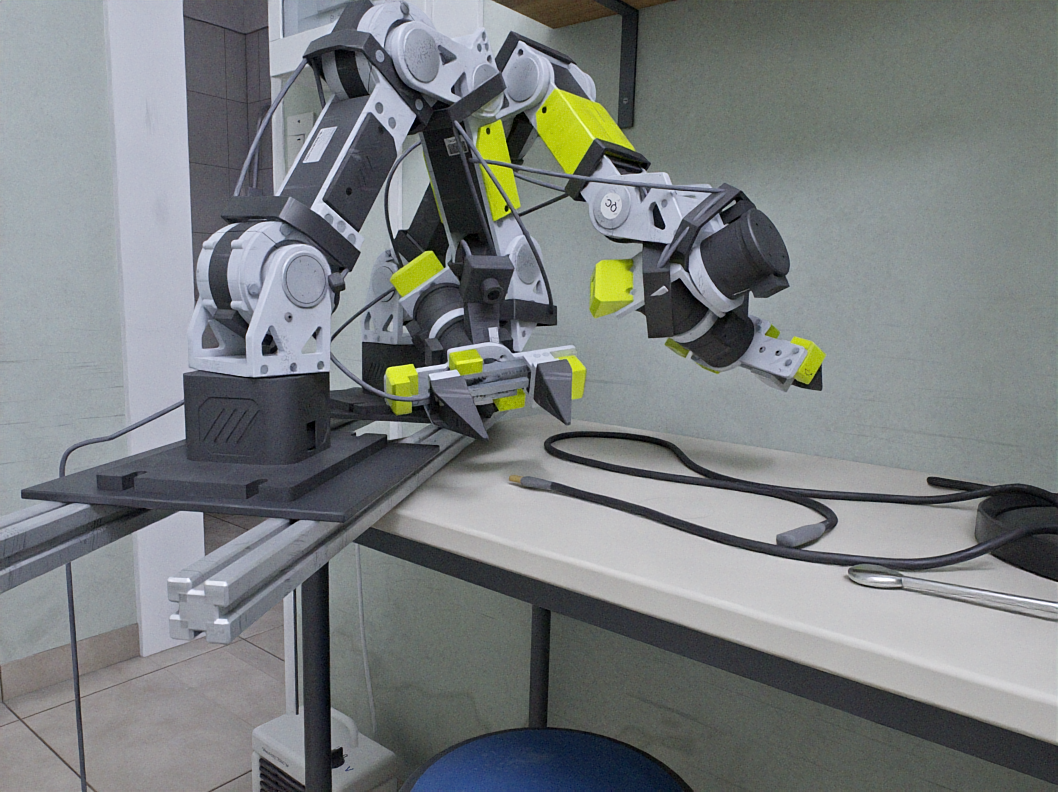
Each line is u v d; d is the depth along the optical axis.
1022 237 0.693
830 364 0.810
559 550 0.496
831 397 0.813
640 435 0.874
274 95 1.347
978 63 0.699
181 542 1.965
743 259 0.578
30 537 0.417
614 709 1.035
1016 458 0.714
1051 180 0.675
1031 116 0.679
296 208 0.512
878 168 0.761
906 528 0.566
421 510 0.577
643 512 0.571
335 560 1.390
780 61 0.809
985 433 0.728
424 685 1.273
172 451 0.542
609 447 0.835
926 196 0.737
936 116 0.725
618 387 0.976
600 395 0.995
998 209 0.702
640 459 0.778
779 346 0.644
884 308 0.771
